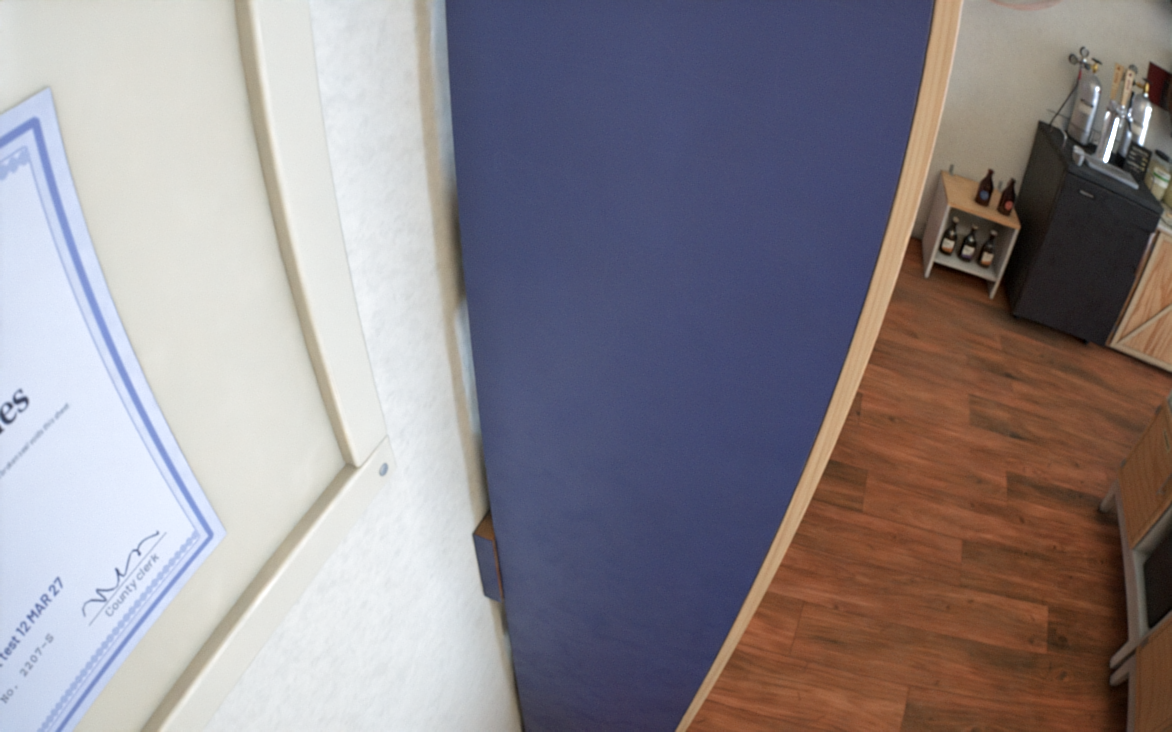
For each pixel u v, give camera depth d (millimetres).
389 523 425
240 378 248
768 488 394
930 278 2981
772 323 323
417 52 314
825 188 270
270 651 320
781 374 339
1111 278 2261
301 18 207
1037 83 2456
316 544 310
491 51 294
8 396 141
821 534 1894
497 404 450
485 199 350
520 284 377
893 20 212
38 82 125
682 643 557
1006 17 2346
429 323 411
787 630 1650
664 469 421
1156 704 959
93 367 173
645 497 446
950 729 1338
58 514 165
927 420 2250
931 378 2427
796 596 1733
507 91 305
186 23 170
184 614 235
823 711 1447
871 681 1498
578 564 537
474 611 633
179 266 203
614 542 495
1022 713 1319
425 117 341
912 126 236
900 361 2505
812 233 285
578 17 268
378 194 324
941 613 1635
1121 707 1217
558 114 302
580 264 351
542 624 644
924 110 229
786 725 1428
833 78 239
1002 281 2998
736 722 1448
